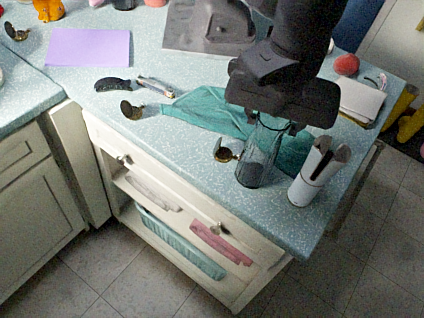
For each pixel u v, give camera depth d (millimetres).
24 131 871
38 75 889
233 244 866
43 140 947
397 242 1736
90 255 1513
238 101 591
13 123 803
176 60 992
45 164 1011
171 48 996
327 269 1606
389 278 1616
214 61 1011
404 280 1619
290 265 1596
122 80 872
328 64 1070
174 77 948
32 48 949
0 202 944
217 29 1014
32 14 1041
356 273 1611
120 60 948
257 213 723
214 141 827
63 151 1015
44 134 965
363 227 1765
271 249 755
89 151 1102
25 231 1120
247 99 581
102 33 1010
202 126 834
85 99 859
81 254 1510
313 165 626
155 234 1465
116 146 944
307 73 484
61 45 956
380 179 1968
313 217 734
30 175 984
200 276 1382
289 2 419
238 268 1127
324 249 1665
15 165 913
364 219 1794
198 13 1009
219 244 1142
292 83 490
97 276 1463
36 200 1076
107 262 1503
